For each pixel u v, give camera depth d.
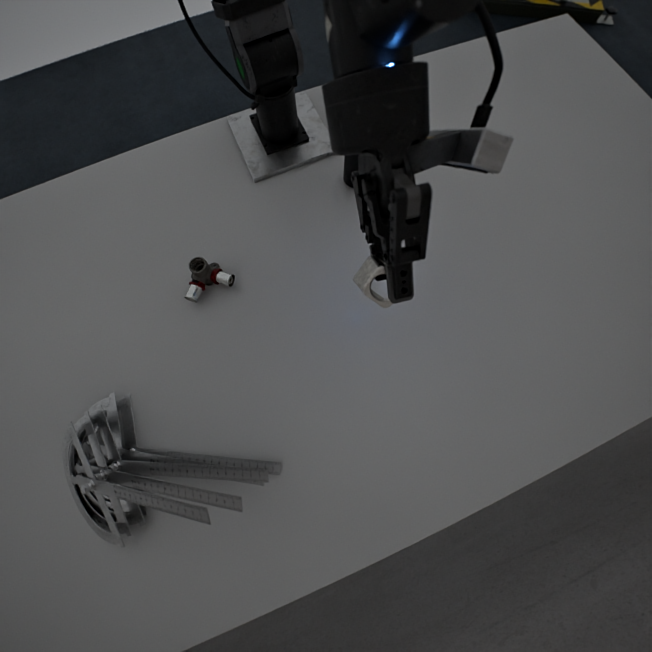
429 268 0.474
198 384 0.432
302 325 0.453
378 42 0.177
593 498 0.615
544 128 0.546
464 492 0.389
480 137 0.207
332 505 0.388
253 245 0.489
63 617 0.357
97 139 1.491
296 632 0.617
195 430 0.416
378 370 0.433
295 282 0.471
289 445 0.409
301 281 0.471
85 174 0.534
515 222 0.494
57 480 0.400
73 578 0.369
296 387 0.429
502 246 0.482
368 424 0.414
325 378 0.432
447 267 0.474
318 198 0.511
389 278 0.269
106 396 0.429
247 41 0.385
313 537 0.379
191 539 0.380
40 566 0.373
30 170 1.449
